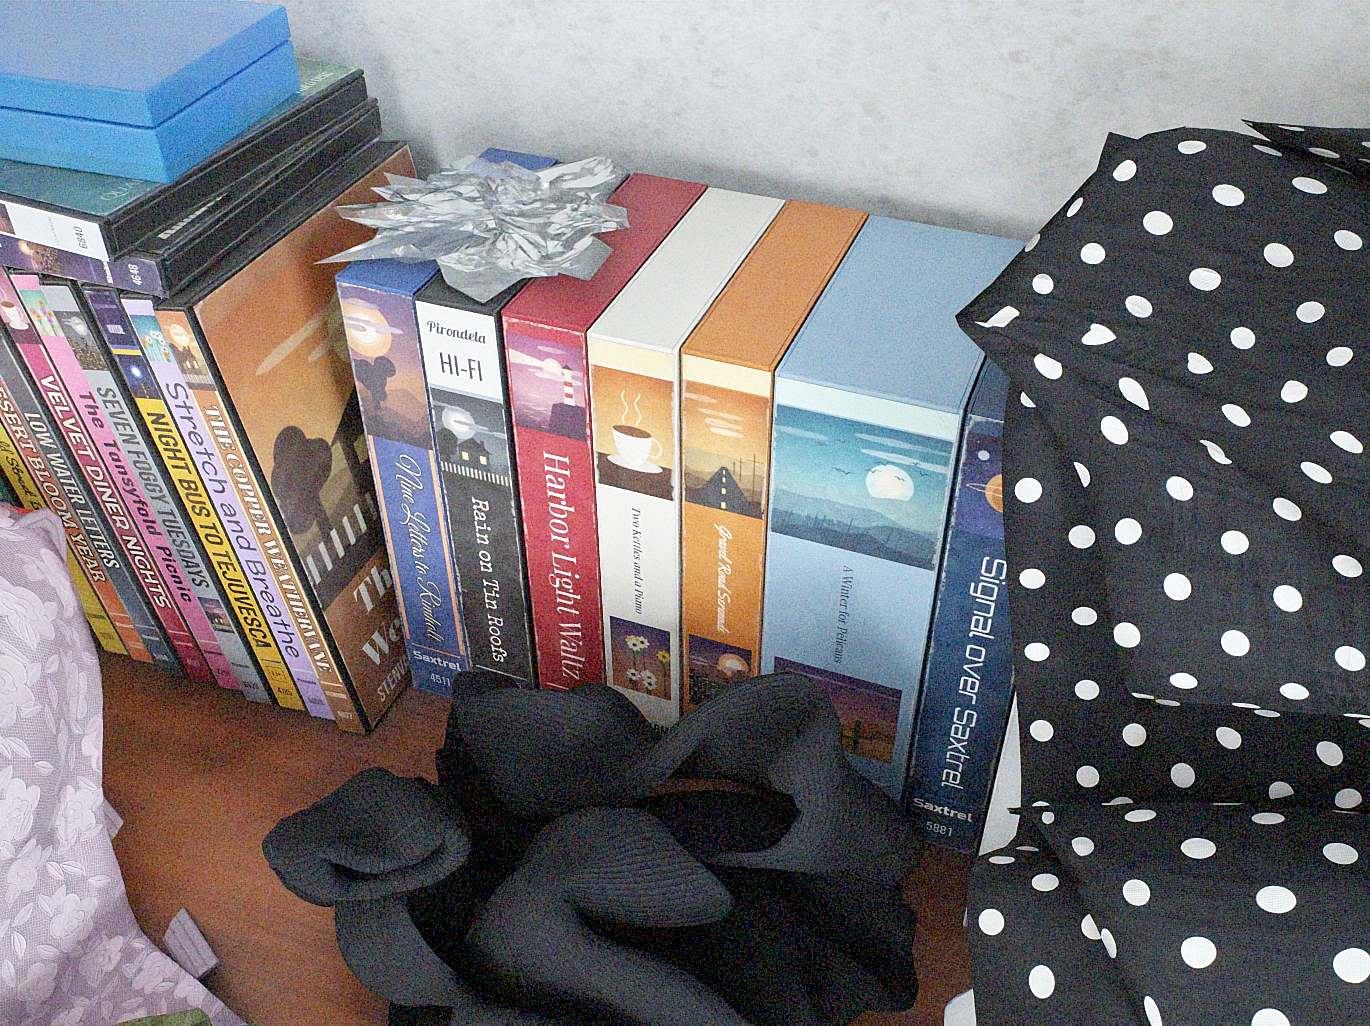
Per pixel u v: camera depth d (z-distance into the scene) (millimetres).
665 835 367
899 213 481
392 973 388
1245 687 320
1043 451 319
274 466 457
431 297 414
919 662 430
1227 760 348
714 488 419
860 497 398
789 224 452
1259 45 405
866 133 467
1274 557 306
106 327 434
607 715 413
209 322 423
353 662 508
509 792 422
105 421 465
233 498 465
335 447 487
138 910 464
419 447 457
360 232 489
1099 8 415
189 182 425
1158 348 299
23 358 460
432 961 375
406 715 534
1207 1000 283
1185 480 304
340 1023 431
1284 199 311
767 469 407
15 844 400
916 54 444
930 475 384
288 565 473
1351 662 307
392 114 535
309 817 393
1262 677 317
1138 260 314
